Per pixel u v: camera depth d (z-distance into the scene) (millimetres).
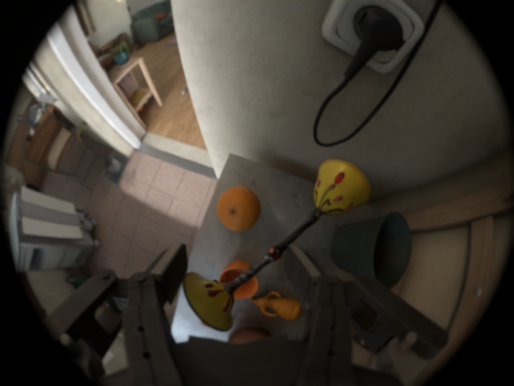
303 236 267
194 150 1179
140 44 1663
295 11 78
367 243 167
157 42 1694
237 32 114
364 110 160
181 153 1153
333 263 259
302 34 102
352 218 294
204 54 149
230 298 77
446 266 103
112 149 1040
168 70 1439
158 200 1016
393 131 164
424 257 167
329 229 279
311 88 165
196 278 83
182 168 1120
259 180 284
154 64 1460
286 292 231
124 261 809
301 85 166
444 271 103
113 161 912
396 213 173
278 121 248
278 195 282
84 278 566
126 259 819
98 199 887
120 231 873
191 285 73
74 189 819
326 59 120
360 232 197
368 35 54
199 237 238
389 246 204
